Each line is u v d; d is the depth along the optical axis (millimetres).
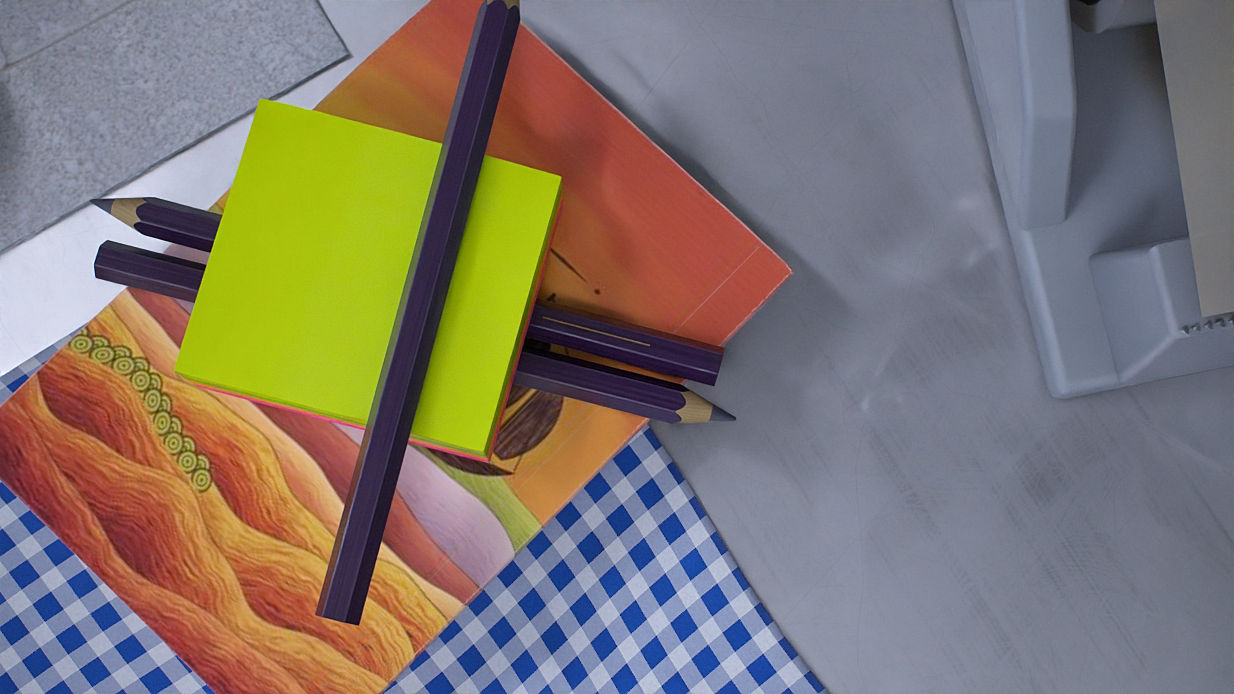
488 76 461
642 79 555
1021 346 541
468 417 457
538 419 496
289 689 483
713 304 502
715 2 559
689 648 525
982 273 545
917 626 527
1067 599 529
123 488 491
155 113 550
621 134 509
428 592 488
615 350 490
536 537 530
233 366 458
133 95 551
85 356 497
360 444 494
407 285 455
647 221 505
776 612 528
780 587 529
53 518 489
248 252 463
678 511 531
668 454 534
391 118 509
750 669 524
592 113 510
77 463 492
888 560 530
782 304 543
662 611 527
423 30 514
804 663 524
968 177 550
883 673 525
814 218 547
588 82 512
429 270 453
